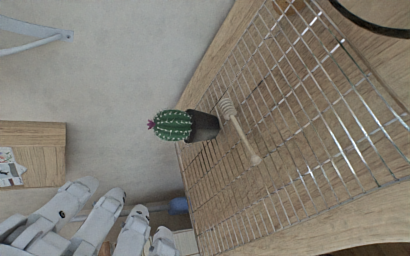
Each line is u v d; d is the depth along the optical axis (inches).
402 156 6.95
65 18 14.52
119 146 29.56
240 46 14.98
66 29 15.16
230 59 15.86
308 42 10.70
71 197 4.79
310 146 9.79
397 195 7.61
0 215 39.09
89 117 23.42
